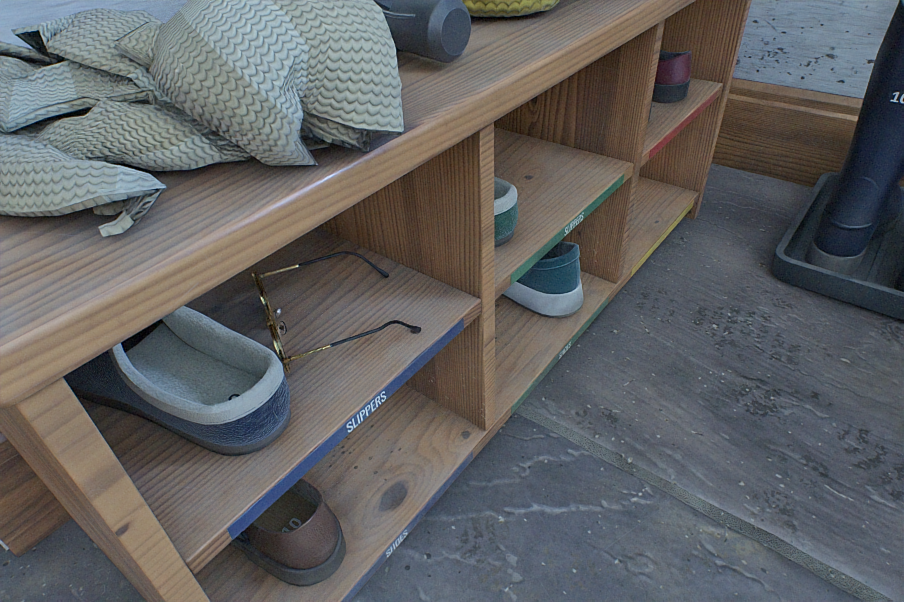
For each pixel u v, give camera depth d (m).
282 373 0.435
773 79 1.177
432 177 0.523
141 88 0.348
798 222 1.037
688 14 0.959
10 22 0.505
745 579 0.613
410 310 0.560
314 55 0.280
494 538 0.657
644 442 0.748
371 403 0.479
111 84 0.353
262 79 0.277
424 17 0.420
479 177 0.489
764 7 1.124
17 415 0.282
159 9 0.593
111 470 0.302
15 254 0.273
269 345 0.530
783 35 1.129
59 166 0.271
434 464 0.661
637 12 0.568
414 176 0.537
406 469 0.658
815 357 0.851
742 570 0.620
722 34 0.944
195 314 0.473
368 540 0.595
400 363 0.506
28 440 0.347
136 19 0.377
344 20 0.291
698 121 1.037
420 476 0.650
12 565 0.657
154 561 0.347
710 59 0.974
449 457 0.668
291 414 0.467
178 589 0.372
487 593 0.612
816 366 0.837
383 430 0.701
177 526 0.396
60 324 0.240
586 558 0.636
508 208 0.607
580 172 0.760
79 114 0.343
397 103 0.313
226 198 0.307
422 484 0.642
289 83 0.283
